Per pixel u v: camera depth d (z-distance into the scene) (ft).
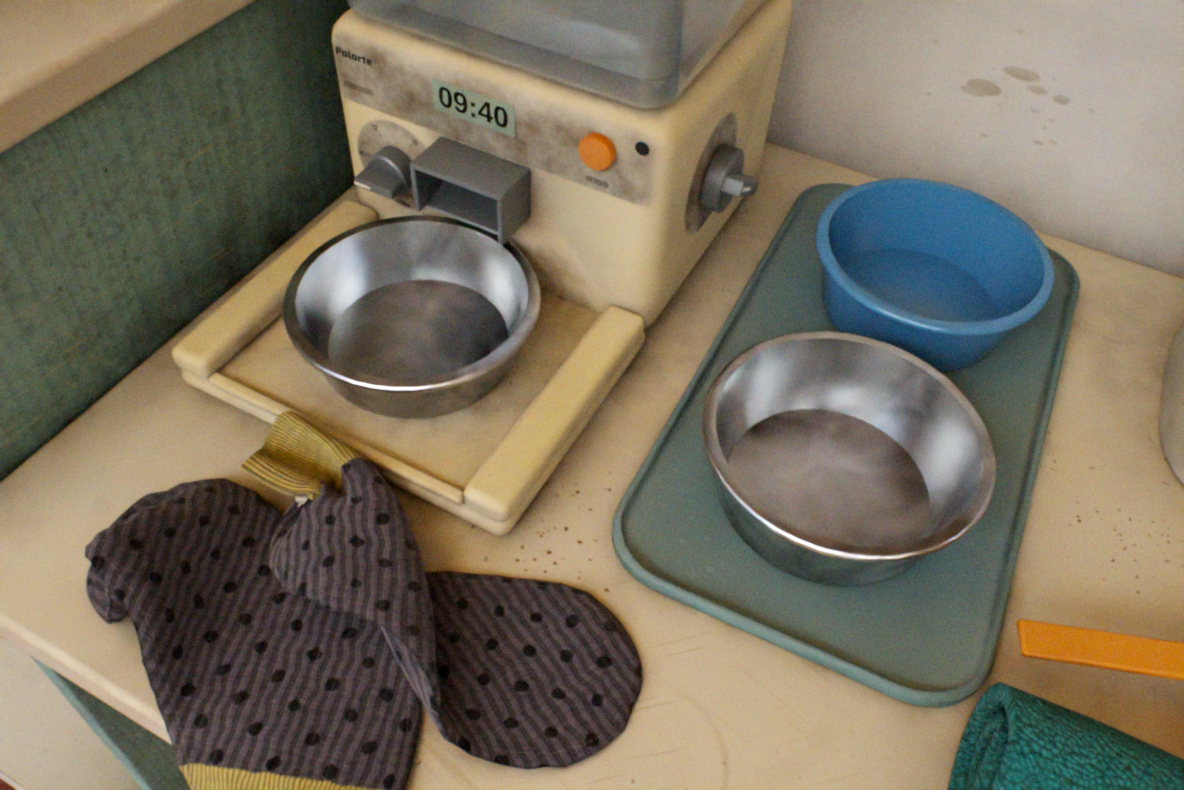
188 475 1.494
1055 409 1.663
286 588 1.294
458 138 1.574
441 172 1.523
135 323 1.608
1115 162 1.902
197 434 1.547
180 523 1.312
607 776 1.220
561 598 1.359
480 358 1.588
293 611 1.332
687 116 1.443
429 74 1.517
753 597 1.386
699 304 1.796
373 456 1.448
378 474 1.404
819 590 1.398
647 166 1.432
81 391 1.560
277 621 1.322
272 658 1.287
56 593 1.353
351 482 1.386
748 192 1.628
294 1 1.650
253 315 1.592
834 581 1.381
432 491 1.419
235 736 1.214
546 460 1.441
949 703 1.286
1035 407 1.650
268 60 1.649
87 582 1.352
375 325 1.627
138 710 1.258
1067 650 1.241
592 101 1.433
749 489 1.486
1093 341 1.777
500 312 1.660
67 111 1.321
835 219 1.755
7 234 1.332
